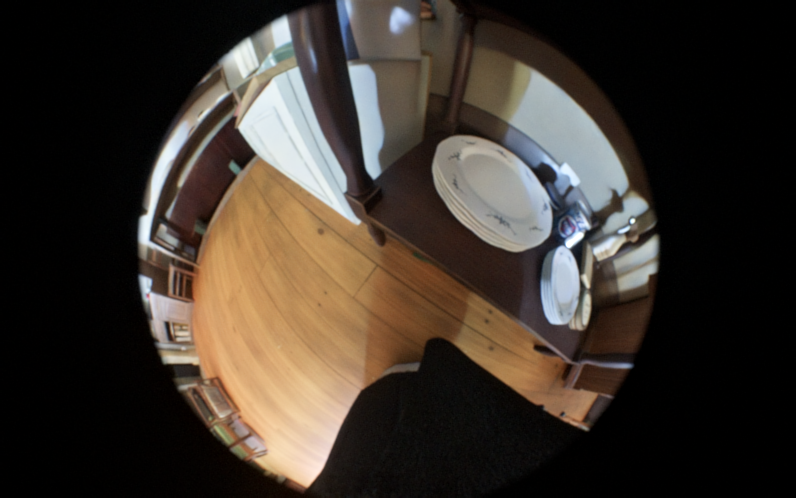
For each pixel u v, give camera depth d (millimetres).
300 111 104
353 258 431
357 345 351
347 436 74
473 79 148
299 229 468
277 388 256
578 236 163
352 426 100
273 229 475
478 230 179
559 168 178
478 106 222
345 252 437
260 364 286
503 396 61
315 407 252
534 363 279
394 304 389
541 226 164
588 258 143
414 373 244
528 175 204
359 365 331
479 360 322
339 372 319
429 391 122
